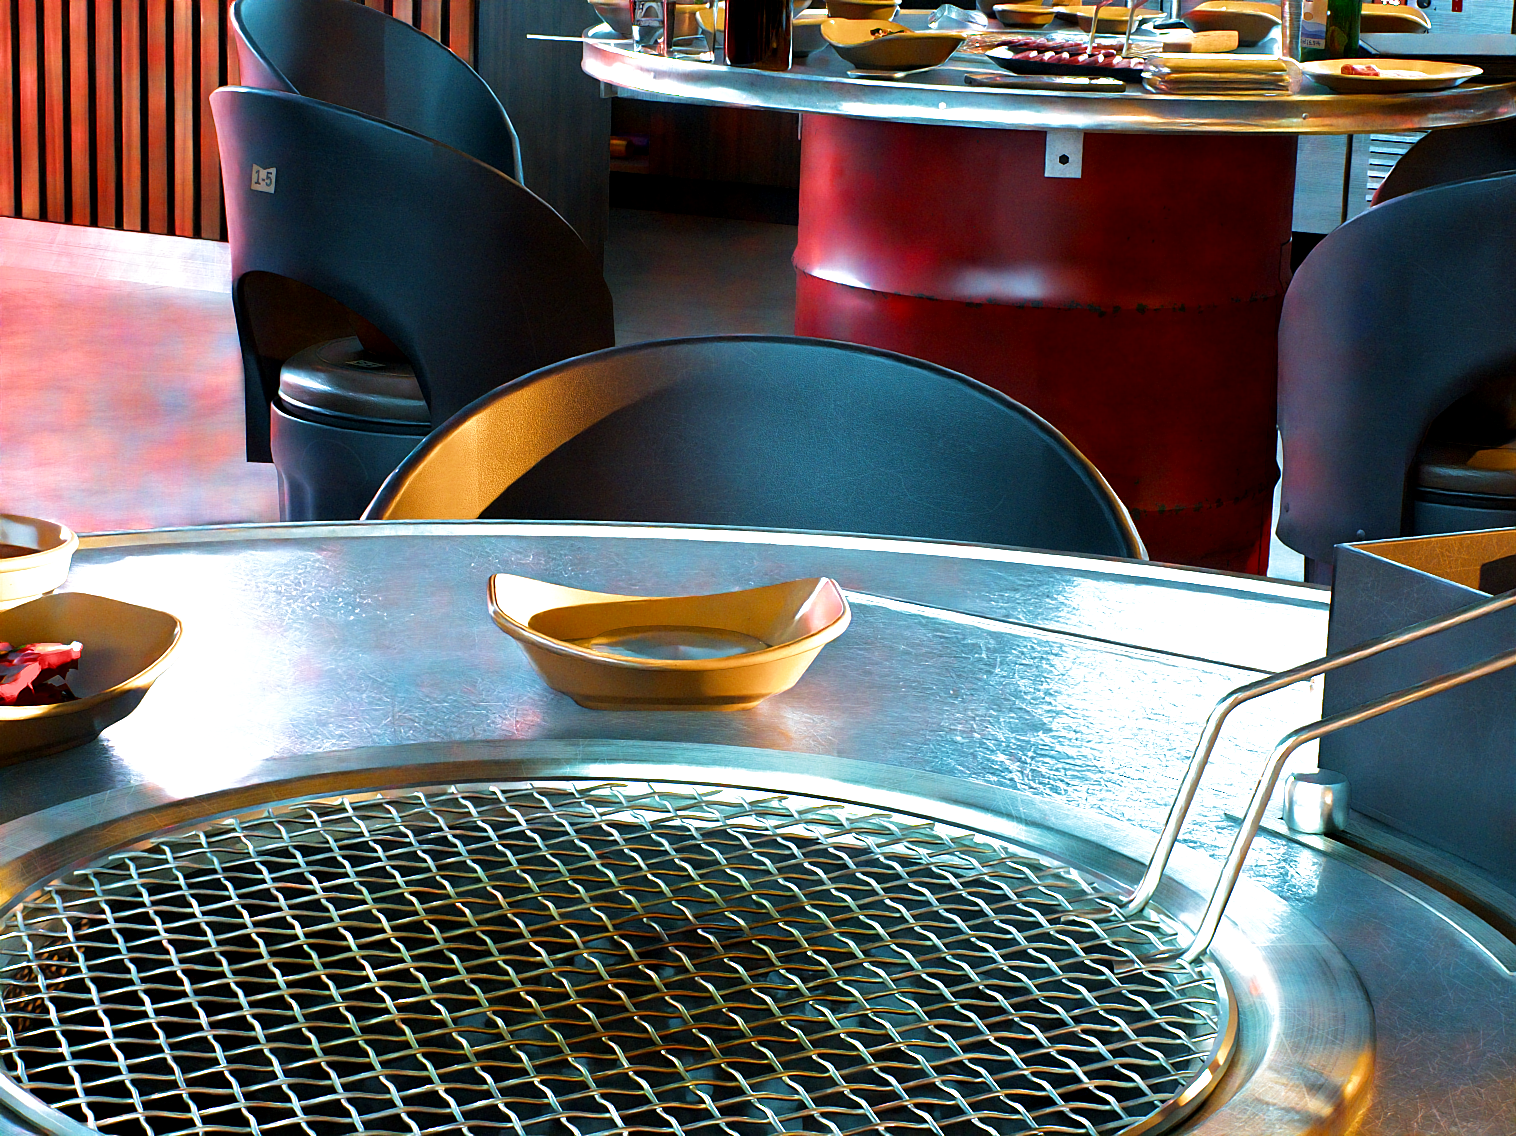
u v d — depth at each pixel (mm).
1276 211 3881
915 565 1429
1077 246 3743
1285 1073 867
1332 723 953
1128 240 3750
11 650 1146
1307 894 1029
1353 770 1112
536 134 6315
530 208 3187
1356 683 1106
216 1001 902
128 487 4755
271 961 930
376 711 1187
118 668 1159
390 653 1263
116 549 1407
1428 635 1002
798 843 1086
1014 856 1040
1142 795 1122
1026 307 3755
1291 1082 861
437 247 3180
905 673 1260
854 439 1943
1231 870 955
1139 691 1247
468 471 1884
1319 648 1317
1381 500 3126
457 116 4585
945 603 1367
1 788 1086
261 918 966
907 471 1934
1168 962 957
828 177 3886
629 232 7421
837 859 1082
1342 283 3103
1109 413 3793
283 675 1228
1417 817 1085
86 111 6481
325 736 1155
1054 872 1030
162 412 5285
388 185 3163
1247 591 1404
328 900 1072
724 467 1954
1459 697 1062
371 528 1448
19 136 6585
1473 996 948
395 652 1264
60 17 6466
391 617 1314
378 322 3206
